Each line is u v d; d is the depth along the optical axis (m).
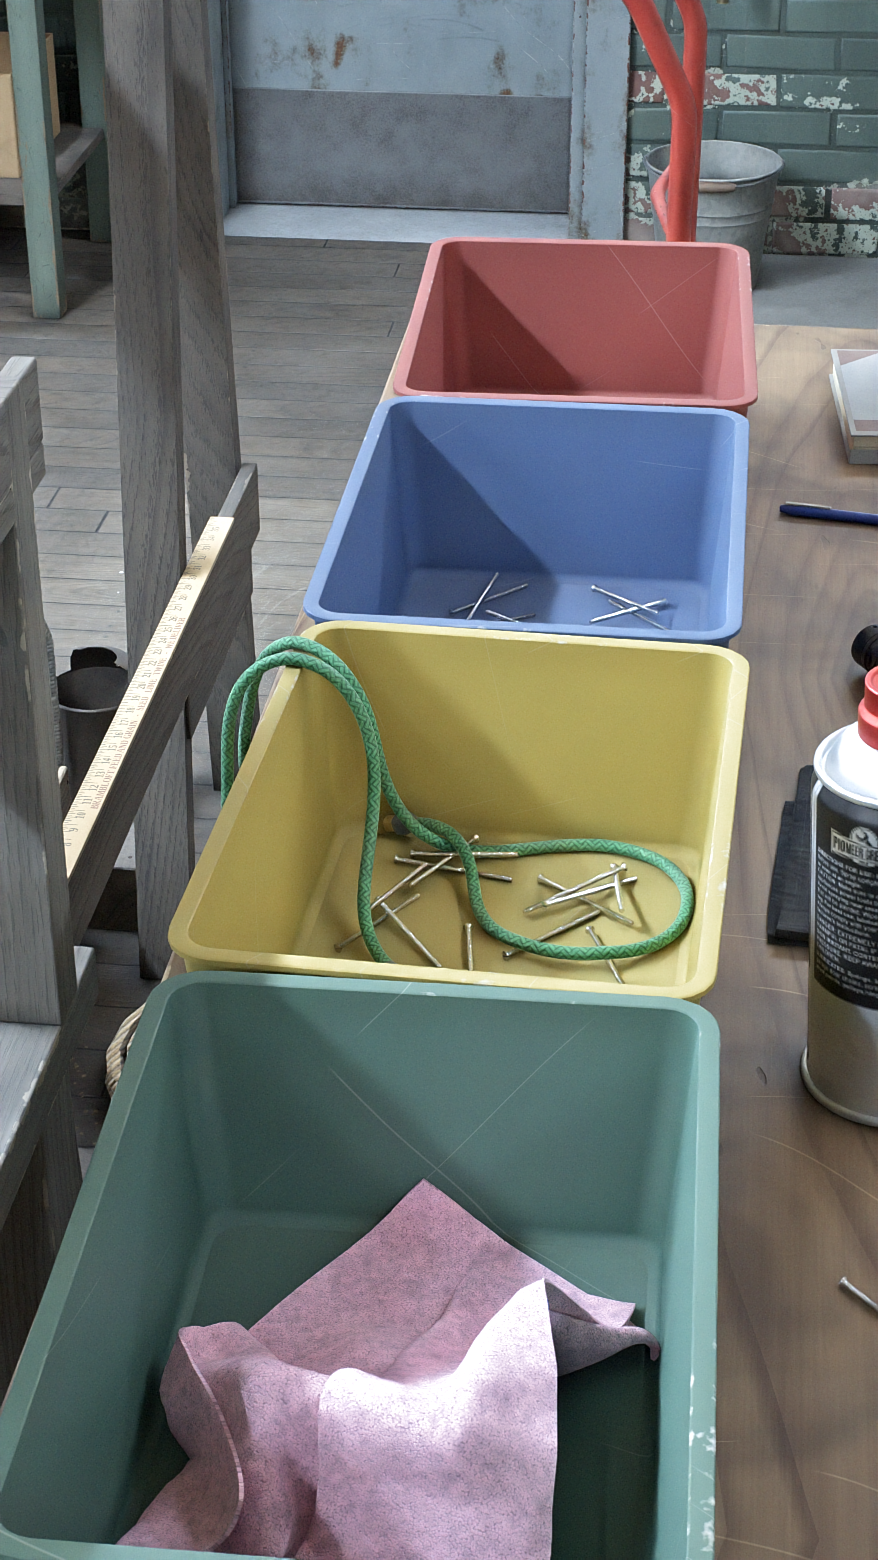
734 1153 1.322
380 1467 1.043
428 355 2.041
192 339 2.941
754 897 1.535
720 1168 1.312
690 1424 0.961
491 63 5.298
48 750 1.486
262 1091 1.240
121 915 3.044
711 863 1.306
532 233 5.332
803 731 1.713
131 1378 1.121
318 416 4.471
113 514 4.111
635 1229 1.250
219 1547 1.072
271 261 5.199
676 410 1.842
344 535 1.664
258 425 4.436
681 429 1.846
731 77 5.053
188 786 2.875
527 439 1.863
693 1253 1.047
